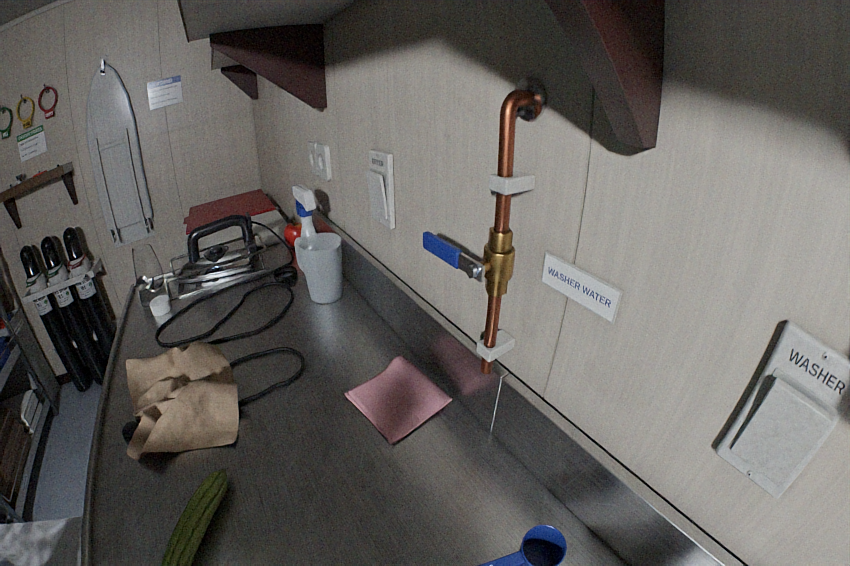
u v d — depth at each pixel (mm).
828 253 106
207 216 1433
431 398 497
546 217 320
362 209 707
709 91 156
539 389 383
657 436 249
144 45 1309
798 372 126
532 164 317
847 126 77
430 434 456
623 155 232
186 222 1399
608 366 291
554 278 326
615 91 163
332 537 326
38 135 1090
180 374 519
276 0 436
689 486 219
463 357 468
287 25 621
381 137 563
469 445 437
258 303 746
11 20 703
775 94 116
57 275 1290
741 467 166
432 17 371
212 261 827
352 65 589
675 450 232
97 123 1286
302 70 682
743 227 160
